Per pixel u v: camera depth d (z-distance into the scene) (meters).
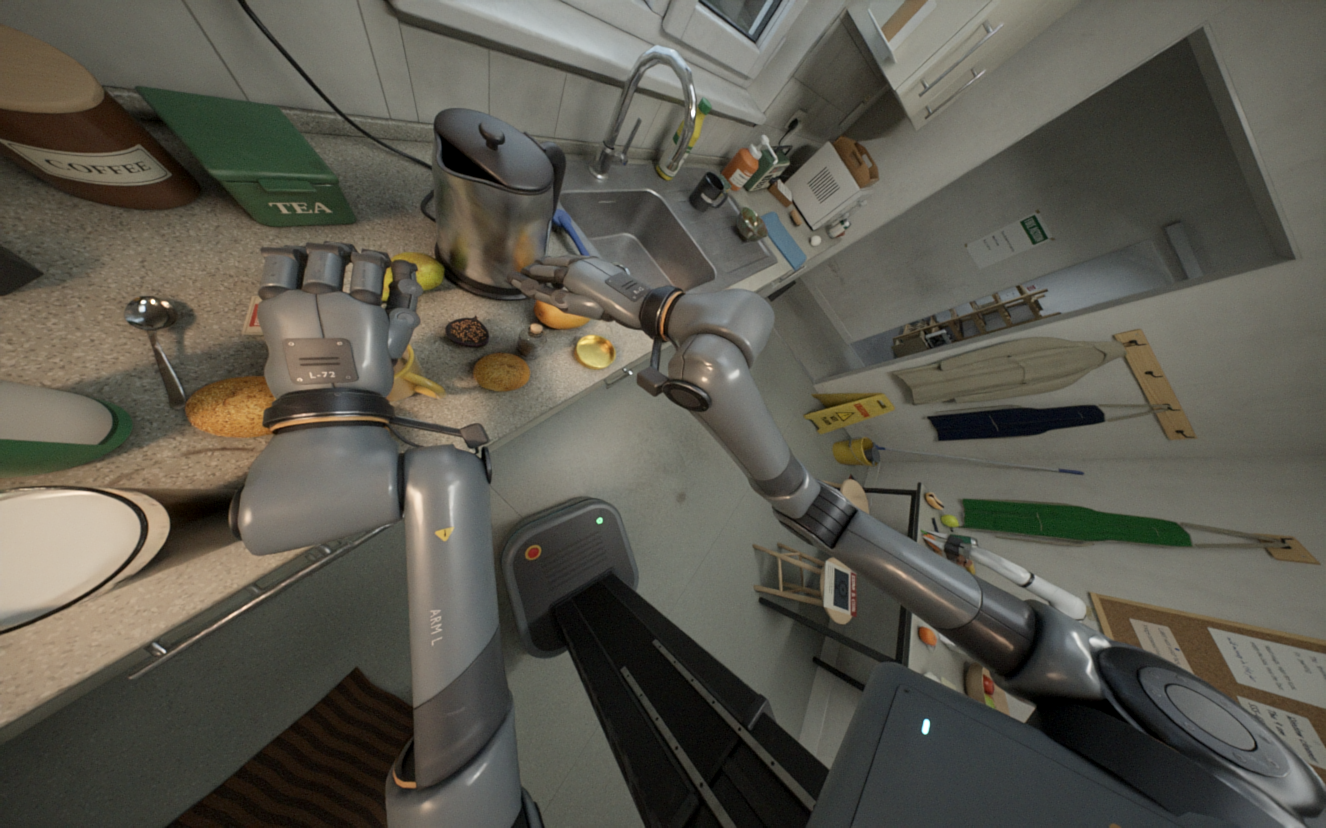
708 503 1.626
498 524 1.064
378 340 0.226
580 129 0.643
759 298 0.240
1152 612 1.211
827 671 1.637
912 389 2.175
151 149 0.274
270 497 0.164
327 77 0.367
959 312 5.270
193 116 0.281
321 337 0.205
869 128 1.567
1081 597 1.362
